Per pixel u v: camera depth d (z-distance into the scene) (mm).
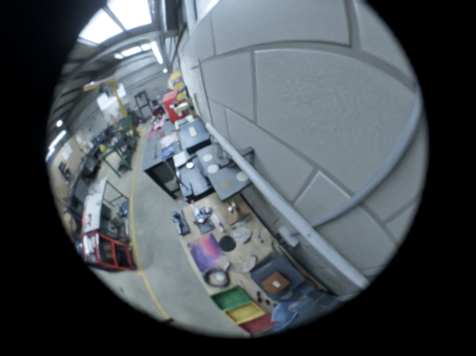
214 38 267
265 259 455
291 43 118
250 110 306
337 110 113
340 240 142
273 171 333
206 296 503
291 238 363
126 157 2422
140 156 2774
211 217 732
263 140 313
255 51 184
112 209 1325
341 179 138
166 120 2174
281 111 212
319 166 178
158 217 1436
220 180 440
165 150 1398
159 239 1130
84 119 2314
